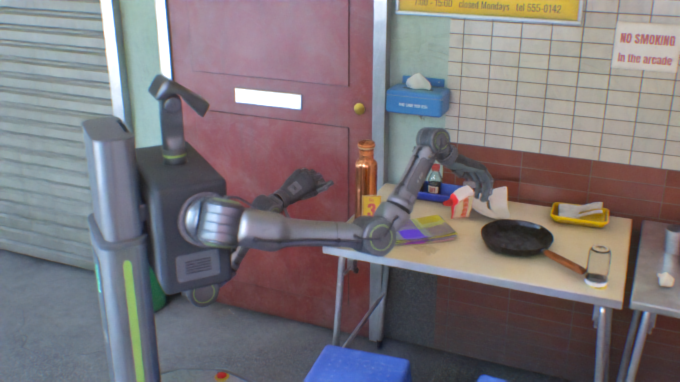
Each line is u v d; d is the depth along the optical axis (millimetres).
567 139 2565
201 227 1766
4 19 3377
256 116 2992
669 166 2460
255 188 3111
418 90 2633
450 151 2079
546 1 2437
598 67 2446
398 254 2279
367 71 2740
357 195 2444
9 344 3098
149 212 1889
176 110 1894
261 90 2942
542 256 2266
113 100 3247
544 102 2554
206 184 1842
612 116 2480
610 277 2140
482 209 2565
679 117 2398
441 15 2585
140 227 1894
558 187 2634
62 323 3250
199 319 3281
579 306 2752
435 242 2358
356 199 2453
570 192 2623
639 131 2461
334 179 2943
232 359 2997
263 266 3233
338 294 2416
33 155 3593
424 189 2755
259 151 3041
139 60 3181
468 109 2671
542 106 2561
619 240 2371
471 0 2533
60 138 3485
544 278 2135
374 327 3094
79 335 3161
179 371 2489
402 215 2004
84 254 3681
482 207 2571
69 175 3544
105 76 3254
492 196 2608
